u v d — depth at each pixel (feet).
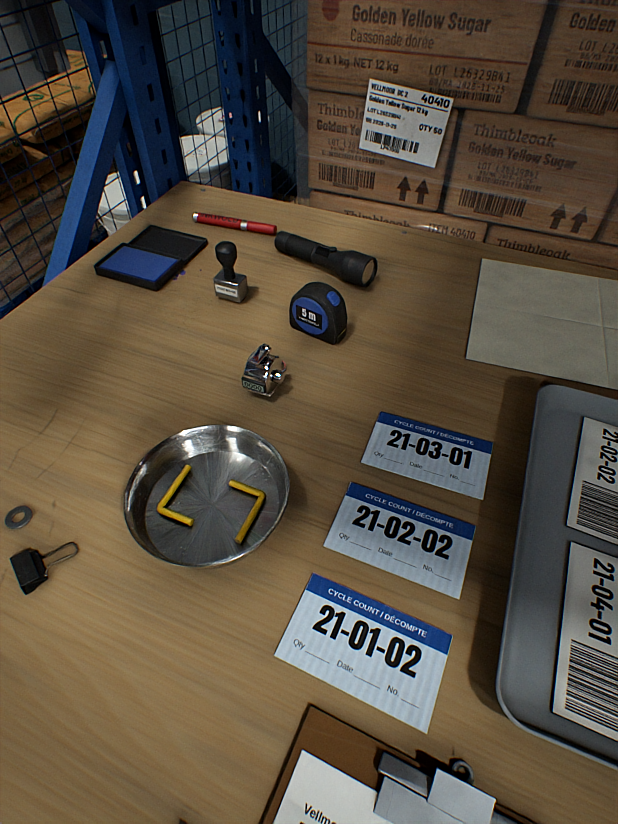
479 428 1.829
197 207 2.911
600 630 1.348
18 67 2.716
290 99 4.391
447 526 1.565
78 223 2.583
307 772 1.144
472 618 1.386
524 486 1.571
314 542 1.534
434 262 2.539
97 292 2.370
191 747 1.189
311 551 1.515
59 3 7.497
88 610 1.399
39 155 5.887
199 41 7.088
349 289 2.387
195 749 1.187
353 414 1.873
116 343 2.133
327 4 2.780
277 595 1.427
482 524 1.574
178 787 1.139
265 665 1.307
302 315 2.086
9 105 5.878
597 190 2.953
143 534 1.471
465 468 1.708
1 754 1.180
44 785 1.142
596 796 1.129
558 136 2.843
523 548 1.501
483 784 1.143
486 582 1.452
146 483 1.584
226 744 1.193
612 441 1.768
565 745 1.124
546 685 1.268
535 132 2.874
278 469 1.589
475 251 2.606
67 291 2.375
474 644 1.341
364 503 1.618
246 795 1.130
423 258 2.563
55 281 2.428
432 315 2.259
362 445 1.778
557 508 1.601
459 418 1.860
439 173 3.232
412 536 1.542
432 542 1.529
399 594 1.429
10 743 1.194
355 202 3.582
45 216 6.217
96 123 2.578
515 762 1.171
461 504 1.621
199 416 1.866
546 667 1.295
